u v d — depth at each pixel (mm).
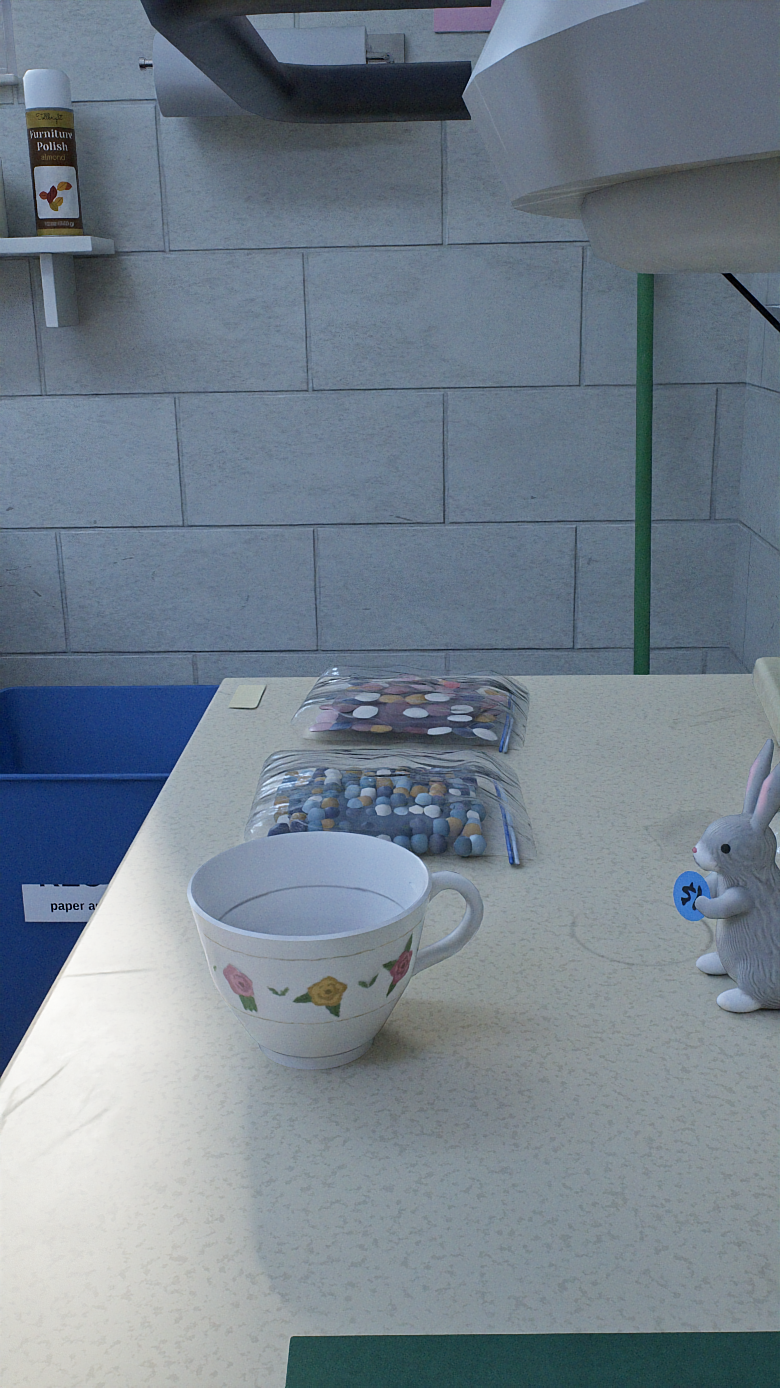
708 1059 449
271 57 167
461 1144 407
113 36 1792
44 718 2007
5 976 1736
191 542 2003
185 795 697
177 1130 417
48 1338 335
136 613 2042
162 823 660
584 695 852
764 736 768
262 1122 420
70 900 1689
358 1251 363
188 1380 321
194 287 1888
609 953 522
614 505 1957
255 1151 406
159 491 1981
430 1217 376
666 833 635
